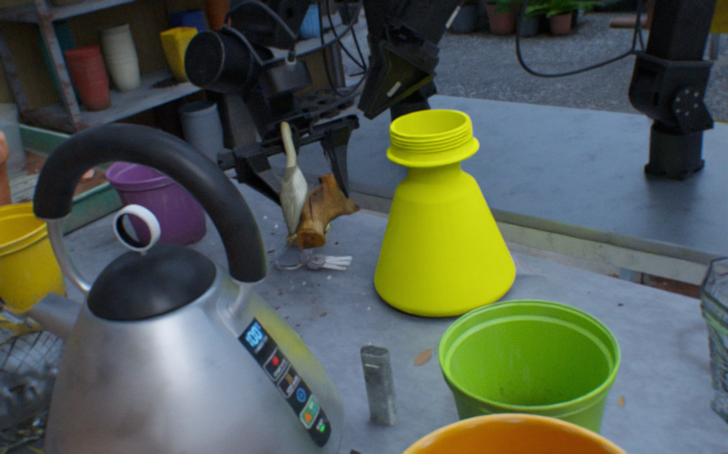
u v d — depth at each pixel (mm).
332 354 691
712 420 555
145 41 3299
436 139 667
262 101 810
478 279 709
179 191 896
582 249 823
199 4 3475
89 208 1034
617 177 912
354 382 649
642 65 854
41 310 534
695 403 573
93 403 461
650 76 852
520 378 559
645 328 667
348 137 842
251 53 803
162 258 485
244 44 799
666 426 555
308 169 1069
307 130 815
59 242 507
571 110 1159
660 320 675
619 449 370
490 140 1083
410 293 716
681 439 542
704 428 549
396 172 1017
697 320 668
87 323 475
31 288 792
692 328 659
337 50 4237
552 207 860
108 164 1223
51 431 494
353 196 1024
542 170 961
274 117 798
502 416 402
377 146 1120
